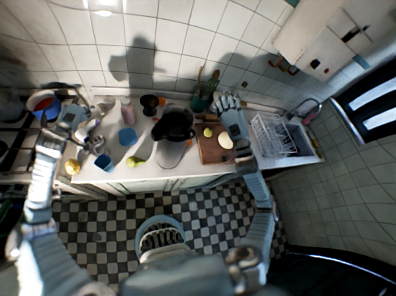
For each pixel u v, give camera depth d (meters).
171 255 0.384
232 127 0.439
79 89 0.708
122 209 1.250
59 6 0.358
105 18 0.431
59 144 0.292
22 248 0.232
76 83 0.667
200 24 0.530
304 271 0.977
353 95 0.977
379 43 0.644
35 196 0.270
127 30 0.500
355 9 0.335
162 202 1.394
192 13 0.483
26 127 0.542
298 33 0.473
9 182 0.453
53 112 0.576
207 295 0.182
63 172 0.581
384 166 0.738
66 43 0.465
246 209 1.624
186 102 0.944
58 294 0.171
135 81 0.755
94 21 0.428
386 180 0.730
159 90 0.842
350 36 0.483
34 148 0.511
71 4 0.360
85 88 0.714
